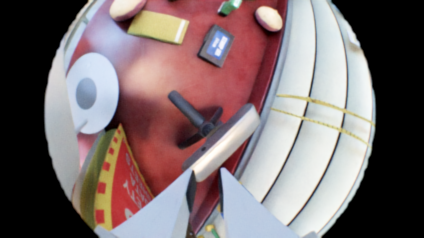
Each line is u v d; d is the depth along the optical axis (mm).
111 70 248
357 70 126
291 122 277
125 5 172
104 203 83
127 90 290
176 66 326
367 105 98
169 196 65
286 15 366
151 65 301
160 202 59
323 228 84
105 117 263
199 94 366
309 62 261
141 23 248
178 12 291
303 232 131
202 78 360
